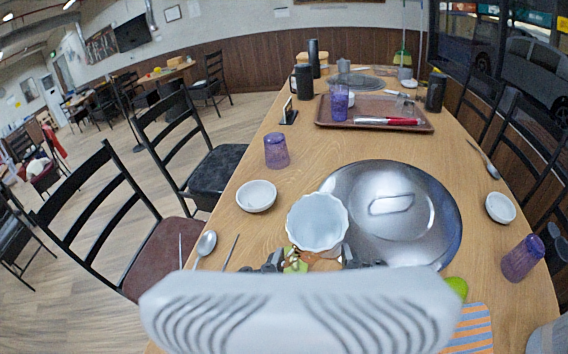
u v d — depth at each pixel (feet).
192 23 9.458
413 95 2.908
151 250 2.326
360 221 1.291
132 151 7.873
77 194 6.022
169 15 9.283
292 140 2.260
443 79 2.077
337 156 1.936
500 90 2.443
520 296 0.536
